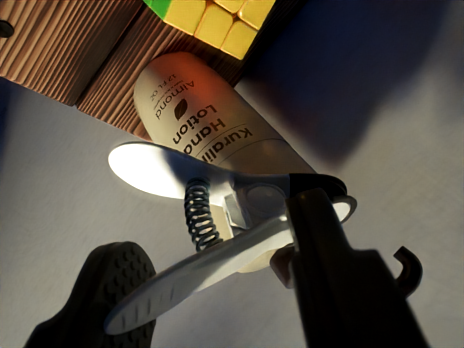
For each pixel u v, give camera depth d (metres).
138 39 0.191
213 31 0.152
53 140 0.463
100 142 0.380
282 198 0.095
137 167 0.104
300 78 0.229
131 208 0.311
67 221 0.380
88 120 0.413
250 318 0.206
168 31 0.197
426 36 0.184
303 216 0.067
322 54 0.223
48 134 0.480
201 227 0.086
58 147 0.447
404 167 0.173
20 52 0.164
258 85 0.252
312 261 0.057
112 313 0.063
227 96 0.174
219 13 0.147
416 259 0.121
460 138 0.161
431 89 0.175
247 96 0.256
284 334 0.190
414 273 0.118
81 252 0.345
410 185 0.169
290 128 0.224
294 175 0.100
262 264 0.156
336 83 0.211
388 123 0.184
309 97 0.221
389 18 0.200
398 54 0.191
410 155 0.173
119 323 0.066
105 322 0.064
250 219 0.087
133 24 0.186
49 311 0.354
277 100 0.237
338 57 0.215
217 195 0.108
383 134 0.184
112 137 0.366
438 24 0.181
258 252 0.090
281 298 0.197
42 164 0.465
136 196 0.311
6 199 0.516
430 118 0.172
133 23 0.186
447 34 0.177
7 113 0.629
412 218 0.165
